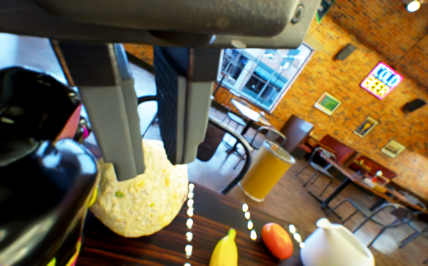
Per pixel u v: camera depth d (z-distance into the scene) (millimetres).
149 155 197
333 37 5528
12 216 59
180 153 76
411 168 7754
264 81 6006
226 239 257
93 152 302
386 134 7031
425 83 6348
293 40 57
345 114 6572
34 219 62
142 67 5201
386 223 4577
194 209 309
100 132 54
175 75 57
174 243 241
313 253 315
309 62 5749
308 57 5798
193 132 71
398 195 3844
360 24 5462
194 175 2003
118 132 56
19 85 74
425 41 5821
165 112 80
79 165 86
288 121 6365
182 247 242
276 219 417
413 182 8058
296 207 2687
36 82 77
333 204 3707
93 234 204
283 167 2085
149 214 181
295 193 3133
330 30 5447
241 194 2184
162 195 187
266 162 2115
